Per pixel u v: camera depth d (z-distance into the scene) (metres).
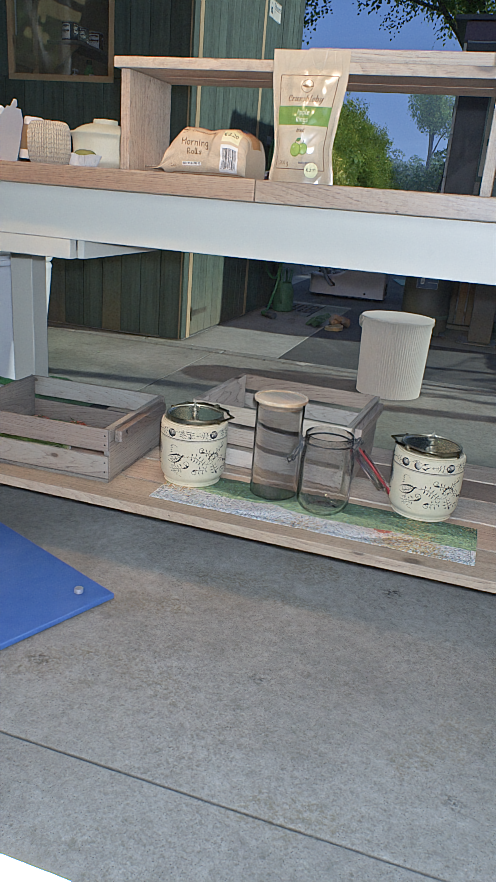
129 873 0.871
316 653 1.319
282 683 1.231
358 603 1.493
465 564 1.279
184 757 1.055
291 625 1.398
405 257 1.113
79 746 1.059
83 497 1.452
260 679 1.236
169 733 1.098
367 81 1.208
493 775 1.067
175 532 1.734
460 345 4.402
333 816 0.974
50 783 0.991
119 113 3.628
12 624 1.310
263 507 1.441
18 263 1.954
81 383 1.772
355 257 1.138
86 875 0.864
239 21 3.883
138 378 3.064
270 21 4.350
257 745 1.089
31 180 1.223
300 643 1.344
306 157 1.104
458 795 1.026
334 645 1.346
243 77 1.272
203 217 1.197
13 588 1.424
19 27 4.321
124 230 1.249
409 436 1.484
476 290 4.390
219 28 3.652
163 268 3.807
